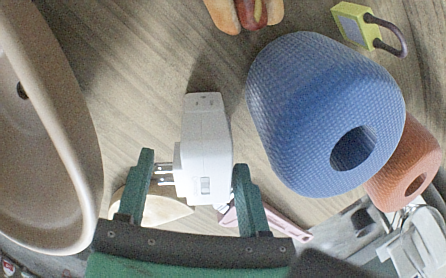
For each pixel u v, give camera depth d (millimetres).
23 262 2766
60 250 155
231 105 233
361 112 117
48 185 196
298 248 2495
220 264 99
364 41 161
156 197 265
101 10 159
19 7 58
